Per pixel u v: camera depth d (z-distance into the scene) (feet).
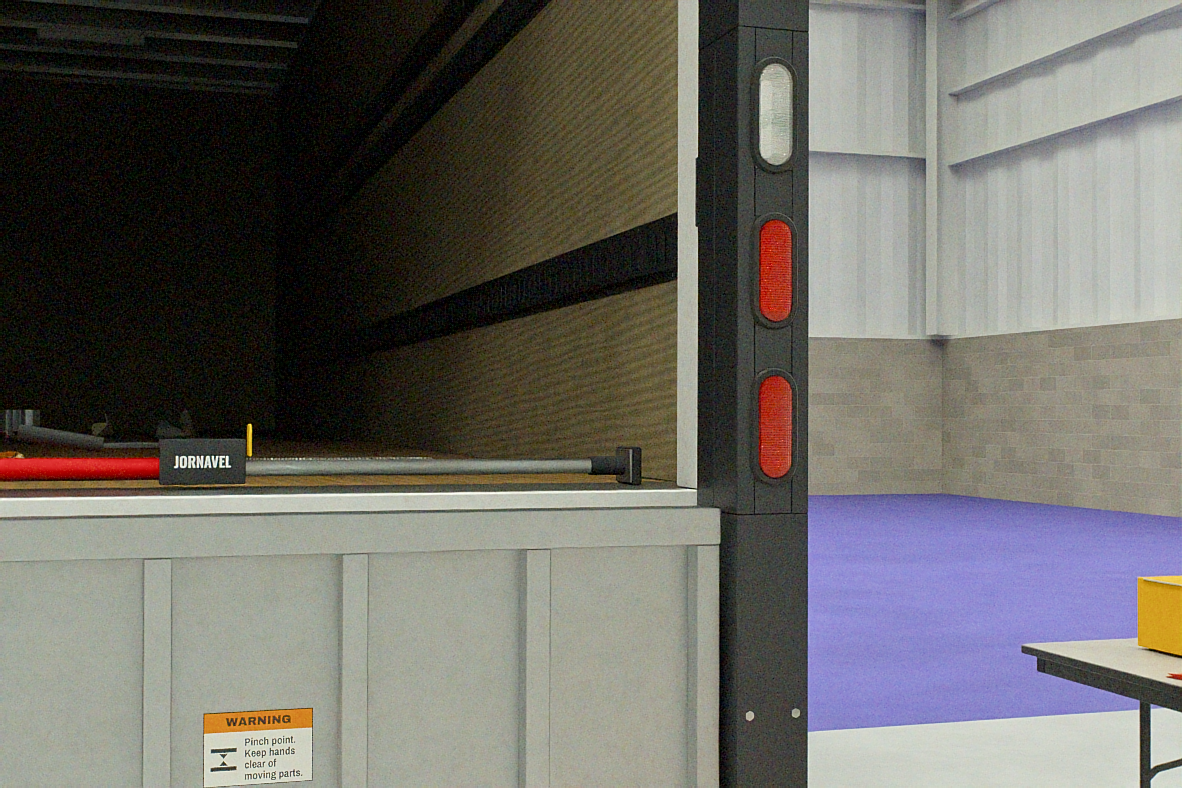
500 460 8.732
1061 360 69.103
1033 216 71.966
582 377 11.227
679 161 8.661
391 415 19.443
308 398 28.549
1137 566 41.310
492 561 7.649
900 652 26.246
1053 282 70.562
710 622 7.846
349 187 23.035
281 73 33.536
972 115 77.436
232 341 34.886
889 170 78.938
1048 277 70.968
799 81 7.893
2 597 6.946
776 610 7.817
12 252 33.468
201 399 34.660
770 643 7.805
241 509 7.611
